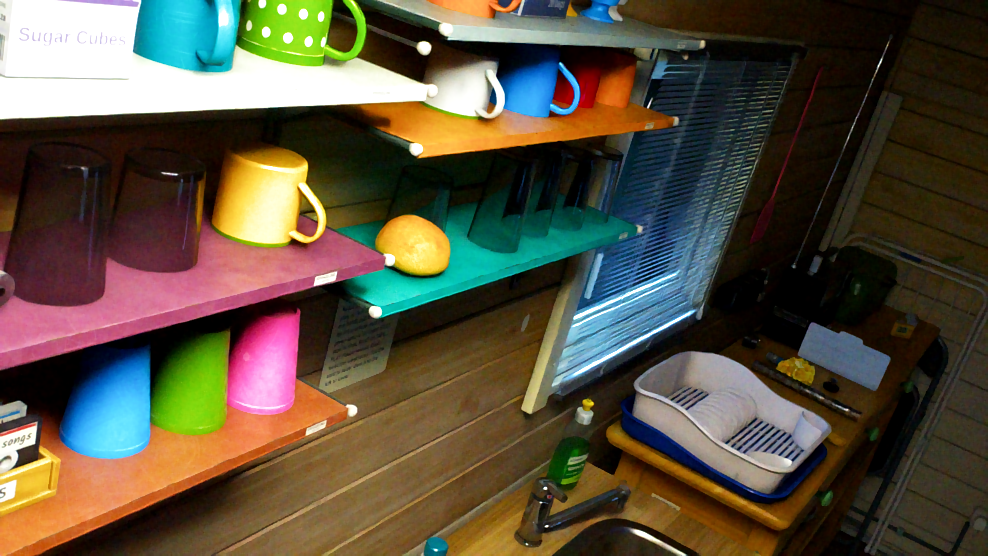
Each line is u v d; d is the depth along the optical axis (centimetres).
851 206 376.4
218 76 79.3
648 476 235.1
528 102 127.0
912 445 383.6
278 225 97.3
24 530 79.5
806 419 240.3
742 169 259.5
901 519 390.7
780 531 220.7
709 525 229.6
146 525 119.0
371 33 116.3
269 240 97.4
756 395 245.5
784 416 242.4
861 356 288.4
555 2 124.7
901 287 374.9
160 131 96.5
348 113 104.3
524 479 218.3
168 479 90.1
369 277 113.1
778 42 233.7
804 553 343.2
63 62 67.2
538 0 120.4
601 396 241.3
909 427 373.4
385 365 149.7
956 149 358.1
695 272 249.1
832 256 317.0
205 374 96.1
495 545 196.9
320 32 91.0
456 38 97.9
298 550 151.2
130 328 77.7
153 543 121.5
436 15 99.8
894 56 359.3
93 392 88.9
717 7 201.1
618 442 222.8
